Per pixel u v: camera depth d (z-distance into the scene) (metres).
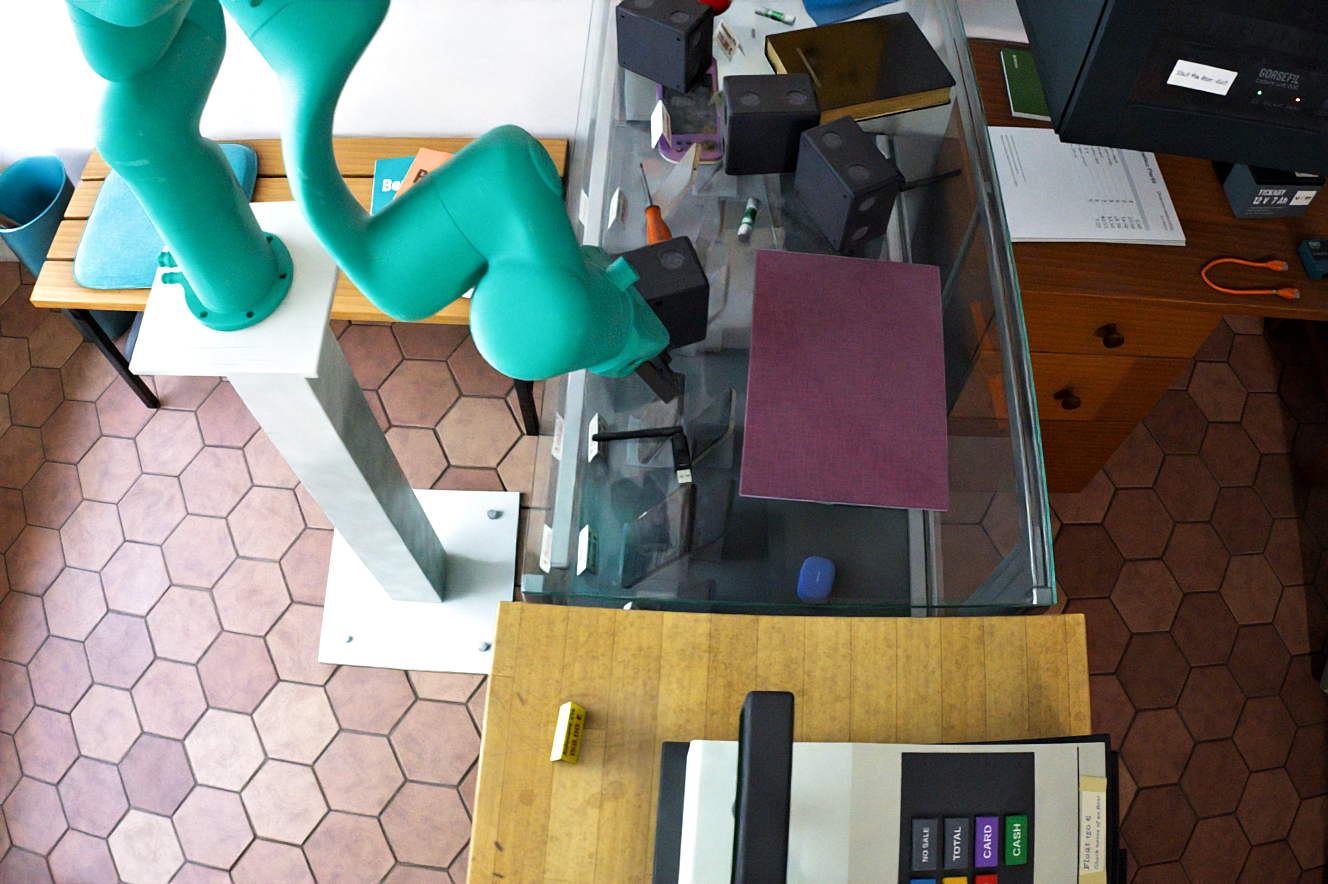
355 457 1.318
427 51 1.709
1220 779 1.555
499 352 0.597
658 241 1.064
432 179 0.610
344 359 1.275
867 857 0.600
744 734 0.542
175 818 1.639
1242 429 1.945
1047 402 1.583
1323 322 2.074
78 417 2.106
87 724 1.734
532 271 0.592
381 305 0.621
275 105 1.844
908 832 0.613
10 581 1.897
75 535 1.953
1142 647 1.720
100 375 2.162
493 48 1.694
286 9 0.530
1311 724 1.581
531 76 1.747
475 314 0.601
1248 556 1.791
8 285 2.319
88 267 1.708
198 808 1.651
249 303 1.014
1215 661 1.684
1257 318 2.092
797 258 1.069
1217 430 1.949
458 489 1.985
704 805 0.625
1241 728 1.602
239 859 1.603
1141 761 1.601
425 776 1.689
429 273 0.609
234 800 1.662
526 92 1.782
